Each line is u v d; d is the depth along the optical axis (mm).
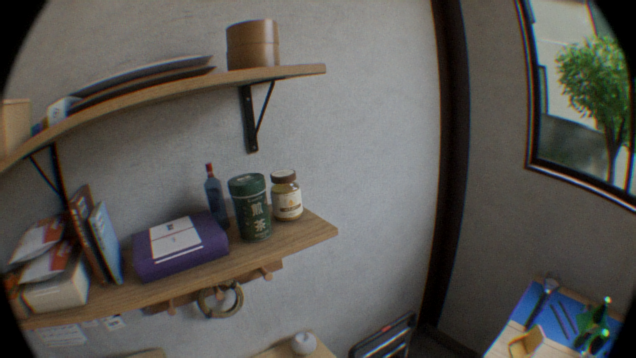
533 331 551
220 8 514
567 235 714
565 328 518
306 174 778
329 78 734
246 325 797
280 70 424
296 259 838
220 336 752
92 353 473
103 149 457
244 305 774
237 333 785
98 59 383
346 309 1051
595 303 508
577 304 583
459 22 891
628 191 391
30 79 240
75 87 365
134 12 394
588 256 602
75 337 429
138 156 514
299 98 702
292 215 620
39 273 247
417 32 877
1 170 142
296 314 904
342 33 714
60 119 249
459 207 1205
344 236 925
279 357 836
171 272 447
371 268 1060
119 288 397
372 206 963
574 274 672
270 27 442
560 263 750
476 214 1132
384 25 786
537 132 811
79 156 419
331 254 915
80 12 283
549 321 602
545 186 793
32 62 224
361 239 977
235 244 549
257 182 517
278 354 849
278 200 606
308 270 877
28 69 220
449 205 1255
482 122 990
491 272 1104
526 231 907
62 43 285
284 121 698
